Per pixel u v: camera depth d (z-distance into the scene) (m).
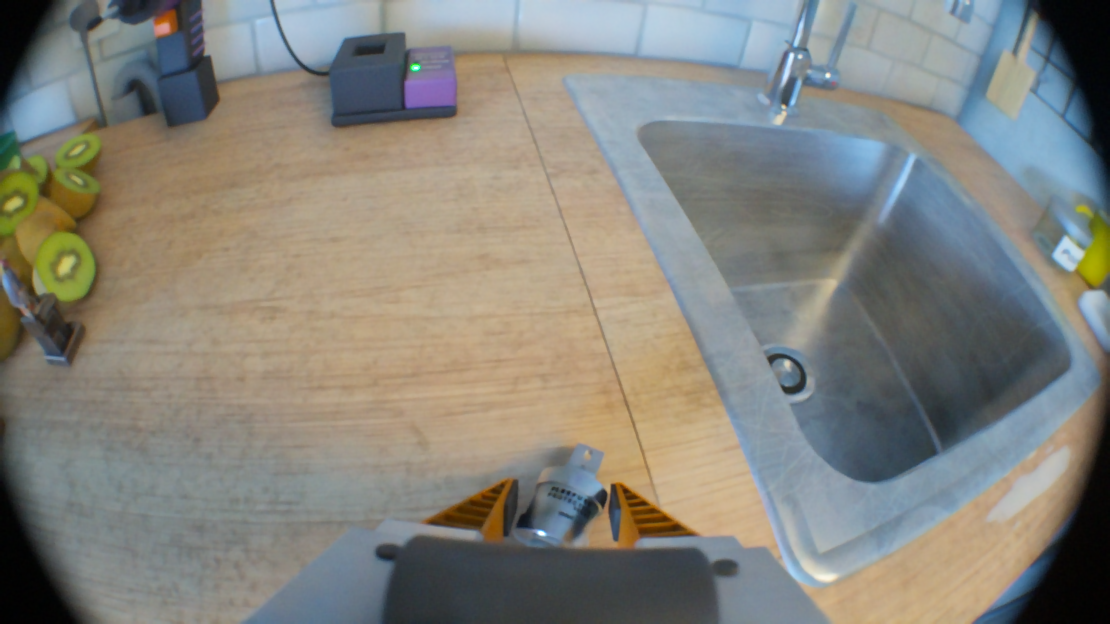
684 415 0.244
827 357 0.590
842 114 0.555
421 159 0.378
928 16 0.552
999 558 0.175
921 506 0.204
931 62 0.621
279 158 0.371
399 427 0.226
